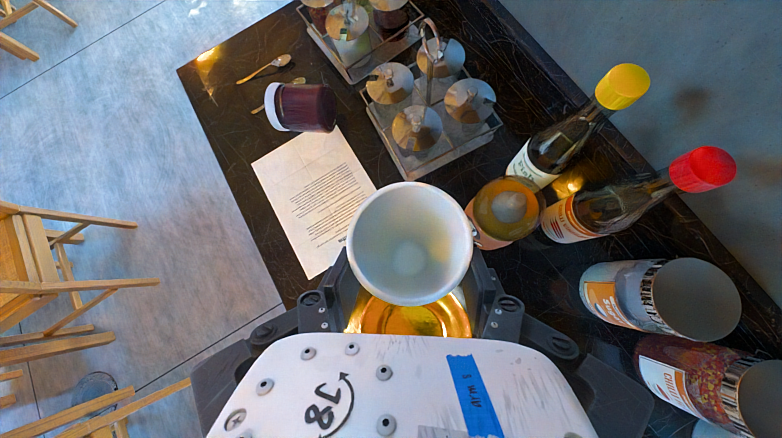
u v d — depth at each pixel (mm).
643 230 358
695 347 289
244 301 1340
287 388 72
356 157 446
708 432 311
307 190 444
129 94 1682
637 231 367
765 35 193
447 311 373
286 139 468
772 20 186
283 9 527
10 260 1005
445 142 431
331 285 122
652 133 300
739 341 319
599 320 362
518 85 420
